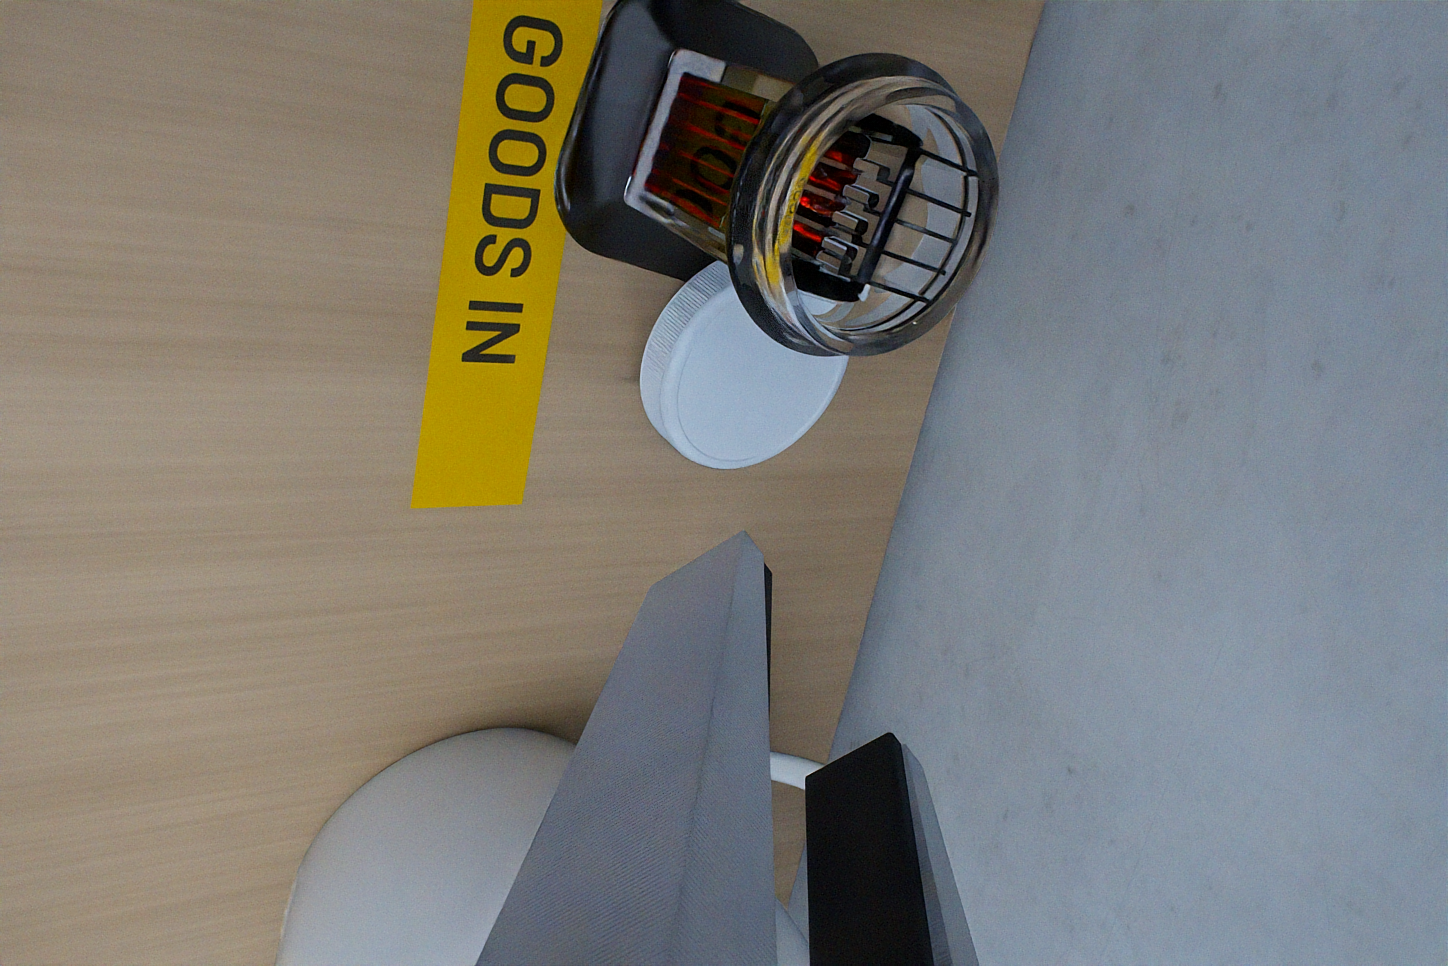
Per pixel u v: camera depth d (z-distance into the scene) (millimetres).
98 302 258
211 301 269
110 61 242
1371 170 285
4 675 280
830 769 112
